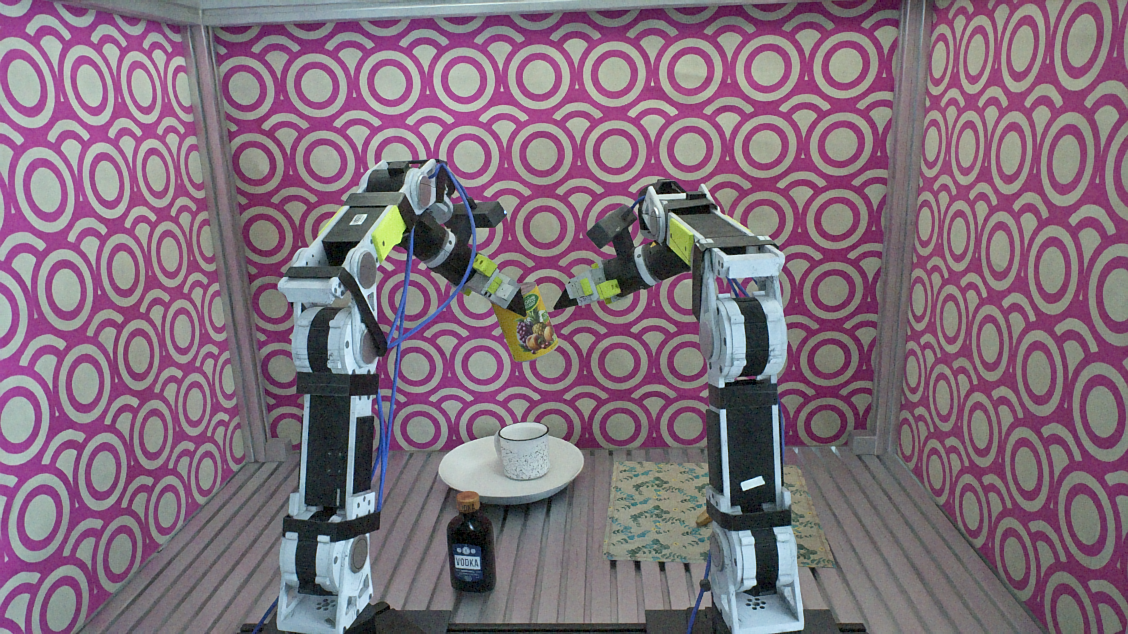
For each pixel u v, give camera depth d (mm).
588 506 1347
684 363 1500
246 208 1460
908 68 1307
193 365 1365
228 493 1429
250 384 1510
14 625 944
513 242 1454
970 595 1063
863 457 1481
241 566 1194
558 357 1508
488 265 1094
